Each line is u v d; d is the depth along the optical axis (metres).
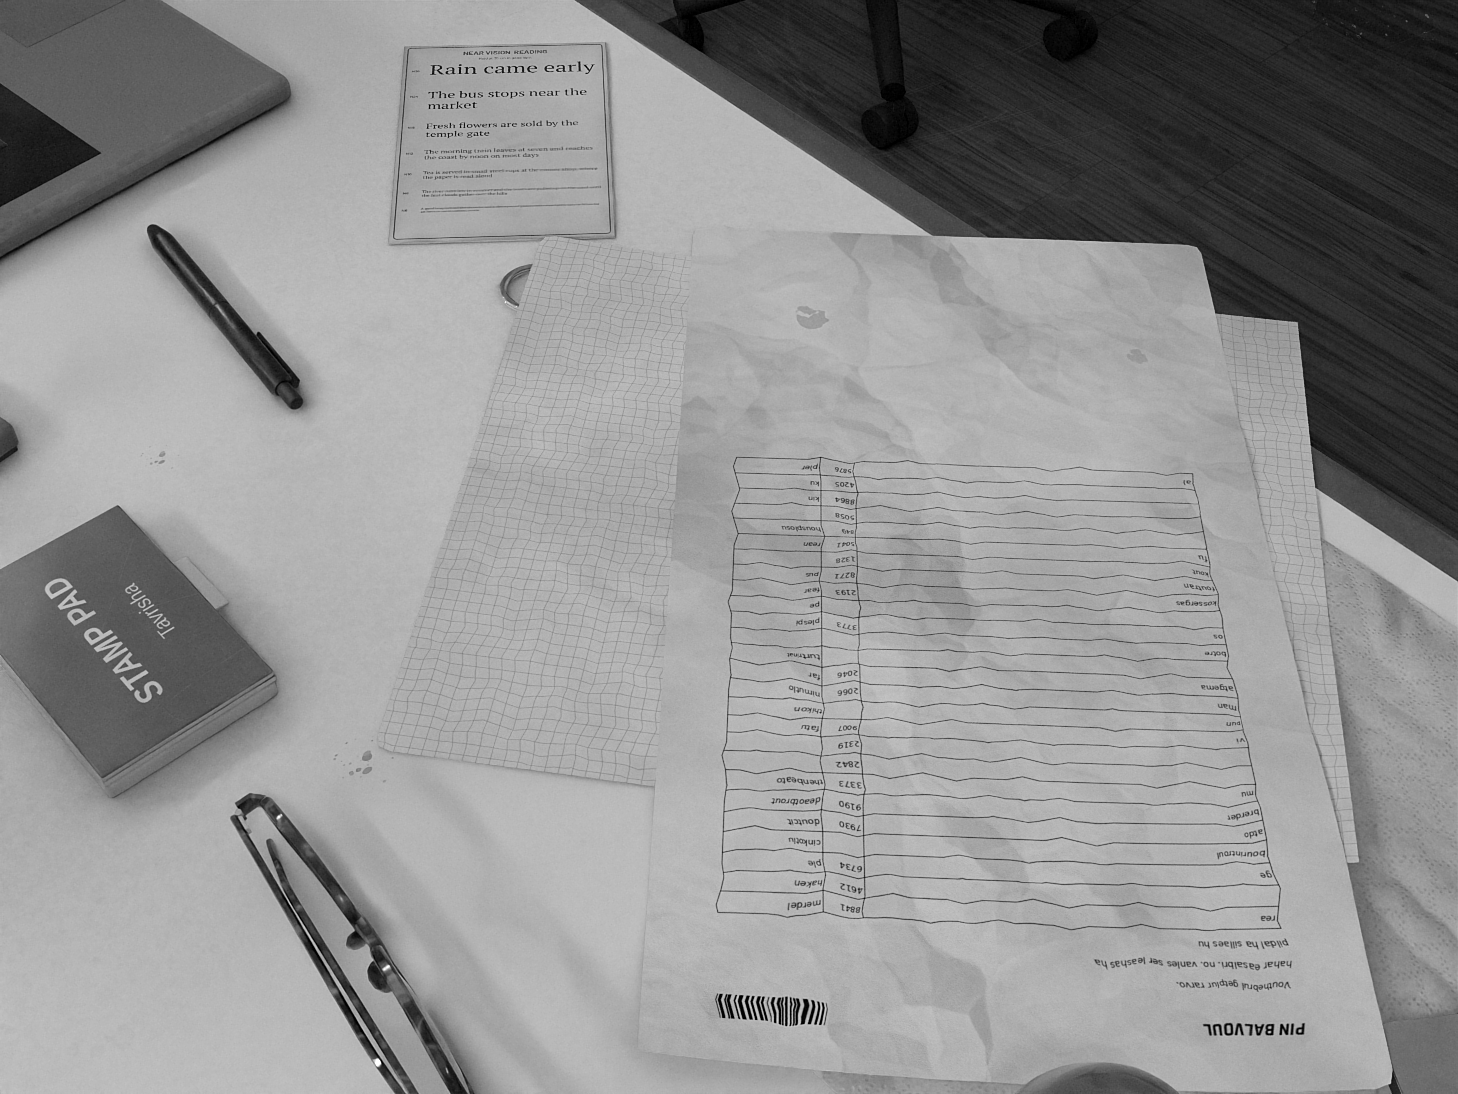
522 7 0.963
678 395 0.768
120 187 0.845
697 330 0.795
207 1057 0.567
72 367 0.772
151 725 0.632
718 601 0.692
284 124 0.890
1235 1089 0.564
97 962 0.588
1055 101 2.200
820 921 0.601
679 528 0.717
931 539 0.716
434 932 0.598
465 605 0.689
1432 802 0.639
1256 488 0.738
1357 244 2.030
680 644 0.676
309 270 0.818
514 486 0.731
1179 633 0.685
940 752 0.646
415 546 0.709
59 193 0.825
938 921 0.602
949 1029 0.576
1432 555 0.718
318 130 0.887
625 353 0.784
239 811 0.594
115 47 0.903
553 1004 0.581
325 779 0.636
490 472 0.736
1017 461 0.743
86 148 0.847
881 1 2.150
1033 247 0.838
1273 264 2.004
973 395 0.770
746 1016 0.575
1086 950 0.596
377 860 0.615
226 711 0.645
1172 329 0.801
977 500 0.730
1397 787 0.643
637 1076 0.566
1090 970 0.591
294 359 0.779
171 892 0.605
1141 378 0.780
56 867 0.611
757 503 0.727
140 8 0.926
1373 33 2.276
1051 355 0.788
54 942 0.592
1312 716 0.660
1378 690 0.672
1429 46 2.227
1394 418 1.845
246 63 0.896
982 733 0.652
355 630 0.681
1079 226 2.041
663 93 0.914
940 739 0.650
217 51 0.902
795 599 0.693
